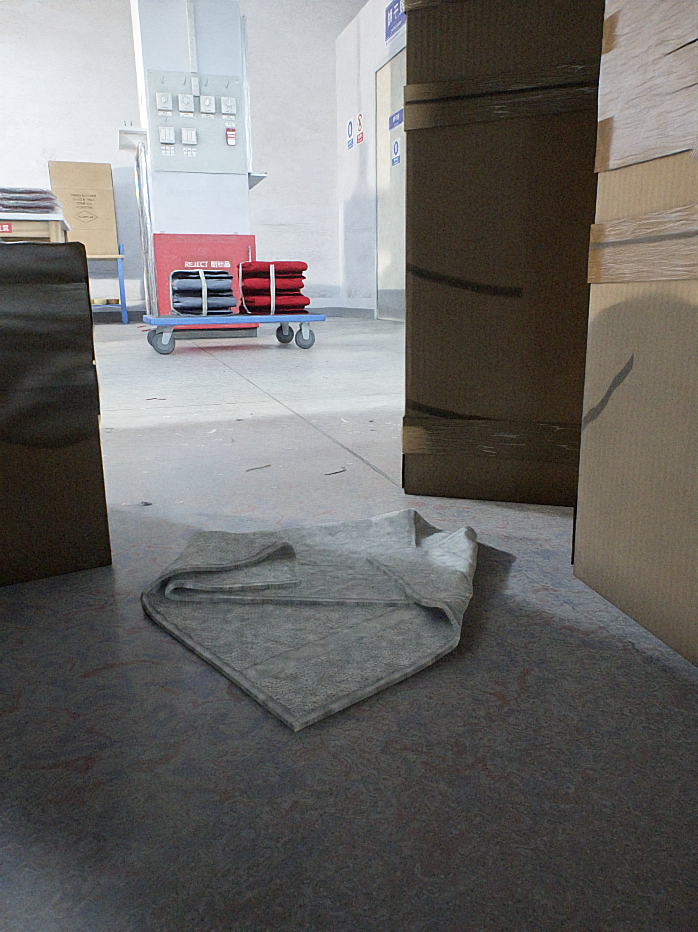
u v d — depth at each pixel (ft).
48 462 2.251
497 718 1.512
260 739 1.453
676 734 1.455
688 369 1.656
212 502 3.097
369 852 1.161
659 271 1.731
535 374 2.881
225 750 1.421
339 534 2.549
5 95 21.466
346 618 1.950
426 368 3.018
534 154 2.710
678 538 1.732
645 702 1.566
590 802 1.267
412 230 2.913
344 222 24.572
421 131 2.820
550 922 1.034
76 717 1.542
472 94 2.726
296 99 23.912
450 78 2.744
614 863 1.136
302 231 24.869
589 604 2.048
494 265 2.843
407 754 1.400
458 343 2.952
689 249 1.621
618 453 1.955
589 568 2.152
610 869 1.125
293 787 1.313
